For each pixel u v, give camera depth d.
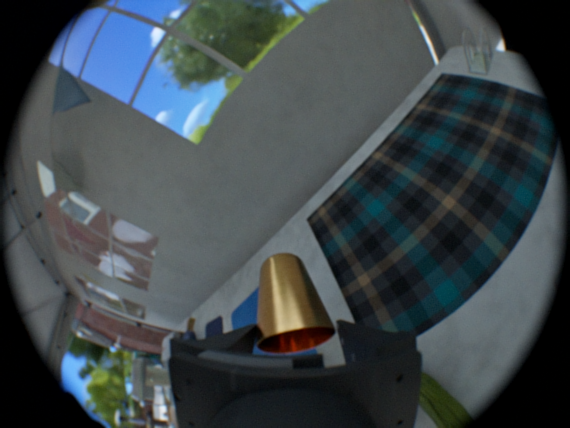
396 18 0.225
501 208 0.080
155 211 0.528
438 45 0.238
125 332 1.474
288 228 0.421
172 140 0.409
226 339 0.082
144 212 0.516
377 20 0.245
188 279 0.863
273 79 0.376
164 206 0.527
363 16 0.238
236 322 0.395
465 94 0.136
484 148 0.110
